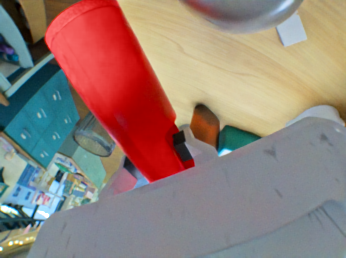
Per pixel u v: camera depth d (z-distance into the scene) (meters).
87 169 2.882
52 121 1.526
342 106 0.261
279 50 0.232
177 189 0.064
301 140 0.053
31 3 0.735
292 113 0.333
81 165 2.539
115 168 3.778
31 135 1.223
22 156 1.314
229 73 0.301
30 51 1.239
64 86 1.534
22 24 0.924
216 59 0.284
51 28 0.054
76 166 2.427
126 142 0.087
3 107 0.940
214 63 0.292
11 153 1.193
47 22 0.952
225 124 0.427
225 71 0.300
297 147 0.052
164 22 0.247
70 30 0.056
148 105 0.081
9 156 1.163
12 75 1.129
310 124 0.055
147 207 0.063
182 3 0.066
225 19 0.062
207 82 0.332
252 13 0.054
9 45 0.775
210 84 0.334
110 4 0.062
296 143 0.053
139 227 0.057
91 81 0.068
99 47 0.063
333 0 0.143
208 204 0.053
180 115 0.441
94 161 3.158
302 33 0.176
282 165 0.050
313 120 0.056
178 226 0.051
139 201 0.067
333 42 0.178
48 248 0.063
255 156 0.059
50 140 1.583
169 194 0.063
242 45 0.248
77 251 0.056
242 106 0.361
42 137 1.421
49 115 1.439
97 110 0.078
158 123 0.086
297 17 0.164
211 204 0.052
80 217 0.074
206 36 0.252
